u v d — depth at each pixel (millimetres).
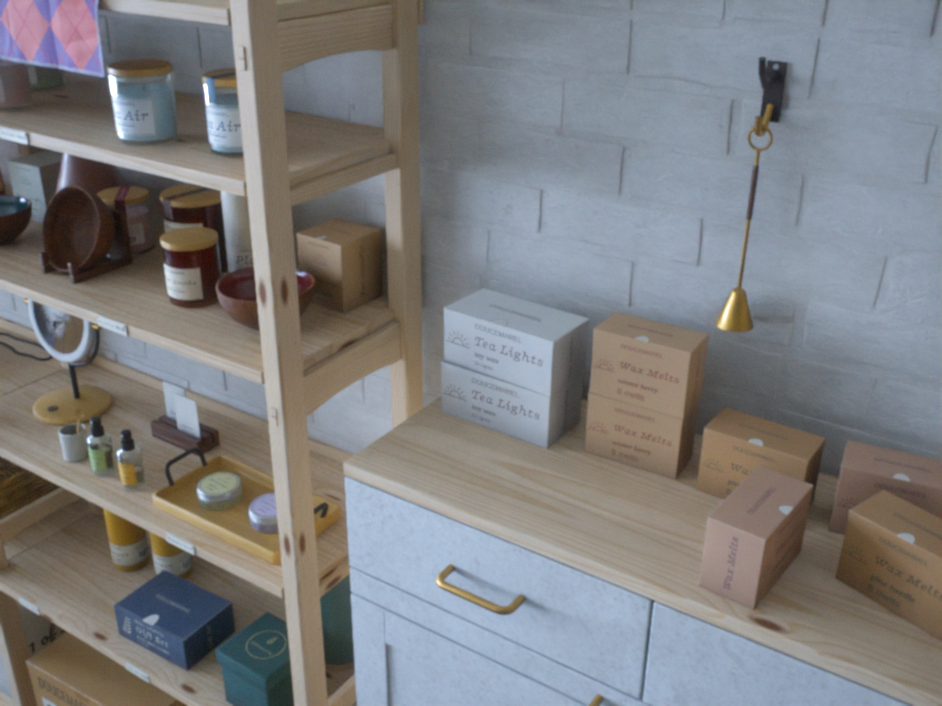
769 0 1044
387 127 1317
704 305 1214
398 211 1359
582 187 1250
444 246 1409
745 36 1071
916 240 1048
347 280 1397
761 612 968
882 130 1029
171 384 1729
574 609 1076
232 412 1814
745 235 1121
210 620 1748
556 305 1338
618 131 1194
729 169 1135
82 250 1568
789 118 1077
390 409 1592
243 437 1763
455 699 1257
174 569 1923
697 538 1074
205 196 1501
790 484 1018
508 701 1193
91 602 1886
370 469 1190
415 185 1365
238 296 1392
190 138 1315
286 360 1228
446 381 1292
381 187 1434
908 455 1071
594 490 1155
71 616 1850
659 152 1175
